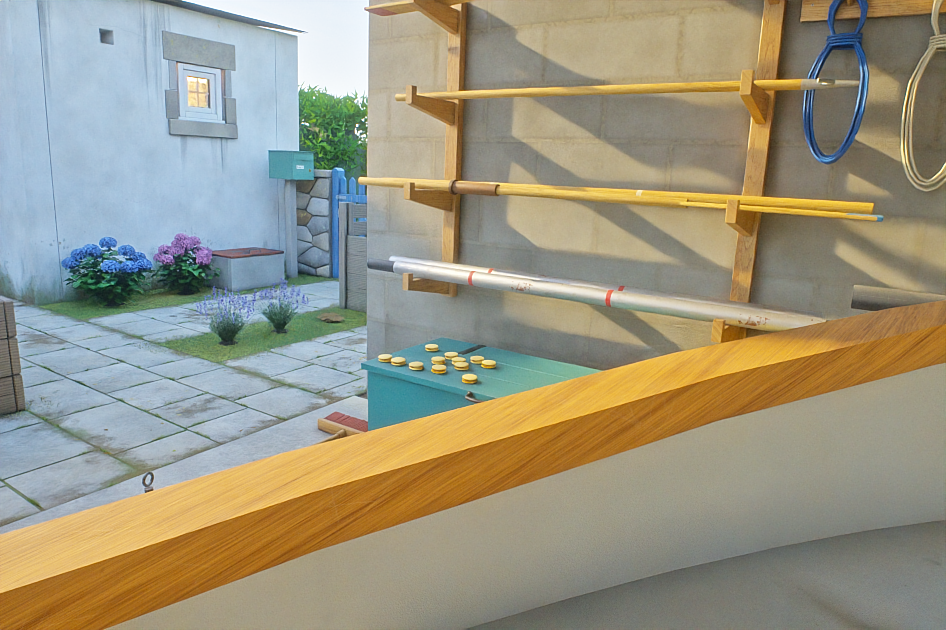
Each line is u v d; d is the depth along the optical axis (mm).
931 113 1779
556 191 2207
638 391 353
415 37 2701
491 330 2725
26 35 4569
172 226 5769
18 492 2169
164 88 5507
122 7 5103
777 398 386
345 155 8407
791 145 1990
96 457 2449
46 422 2750
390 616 312
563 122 2397
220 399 3117
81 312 4756
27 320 4457
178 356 3777
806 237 2009
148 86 5386
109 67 5095
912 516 447
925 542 424
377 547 302
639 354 2378
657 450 371
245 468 293
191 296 5483
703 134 2130
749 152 2023
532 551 346
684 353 403
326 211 6501
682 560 390
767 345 408
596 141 2339
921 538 429
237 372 3533
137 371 3476
